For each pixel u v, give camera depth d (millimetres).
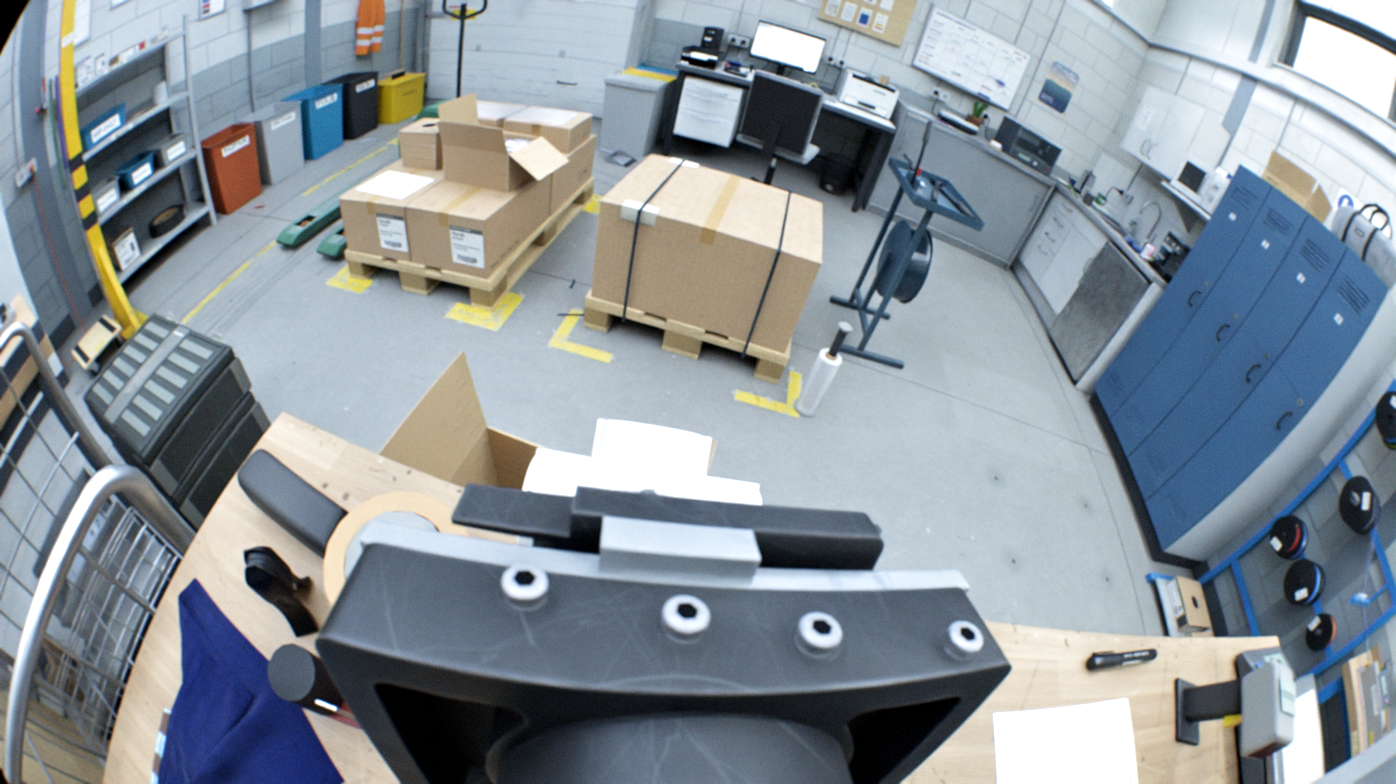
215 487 833
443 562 59
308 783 177
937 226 3562
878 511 1615
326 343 1517
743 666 56
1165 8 1950
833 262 2797
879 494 1668
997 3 2588
